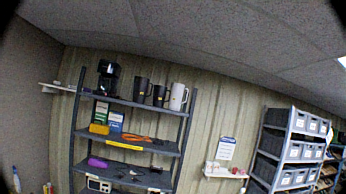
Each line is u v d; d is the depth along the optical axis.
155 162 1.482
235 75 1.472
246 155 1.611
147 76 1.487
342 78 0.650
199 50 1.060
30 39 0.830
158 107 1.128
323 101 1.344
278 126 1.312
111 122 1.307
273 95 1.646
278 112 1.361
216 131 1.567
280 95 1.633
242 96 1.571
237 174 1.467
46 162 1.305
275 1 0.392
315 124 1.183
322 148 1.205
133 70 1.468
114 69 1.152
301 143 1.136
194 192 1.545
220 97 1.541
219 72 1.507
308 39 0.504
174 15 0.676
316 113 1.764
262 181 1.285
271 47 0.727
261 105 1.599
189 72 1.529
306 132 1.139
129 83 1.468
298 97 1.590
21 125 0.906
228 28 0.684
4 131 0.691
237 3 0.483
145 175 1.236
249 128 1.611
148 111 1.490
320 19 0.349
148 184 1.091
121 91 1.460
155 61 1.493
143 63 1.455
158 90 1.190
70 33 1.029
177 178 1.072
